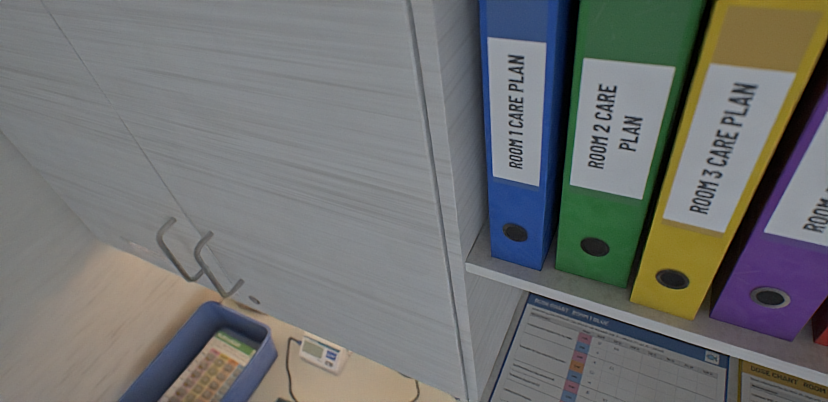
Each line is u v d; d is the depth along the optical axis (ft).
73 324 3.755
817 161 0.957
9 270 3.279
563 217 1.400
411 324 2.148
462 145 1.382
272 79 1.443
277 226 2.104
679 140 1.036
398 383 4.216
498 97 1.190
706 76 0.921
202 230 2.555
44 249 3.447
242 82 1.522
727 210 1.092
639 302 1.439
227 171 1.973
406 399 4.107
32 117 2.588
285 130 1.590
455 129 1.306
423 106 1.255
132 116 2.034
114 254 3.930
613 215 1.312
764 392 2.252
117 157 2.416
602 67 1.044
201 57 1.532
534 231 1.460
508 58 1.104
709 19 0.929
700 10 0.890
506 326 2.616
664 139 1.095
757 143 0.960
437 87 1.174
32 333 3.501
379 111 1.324
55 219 3.469
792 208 1.047
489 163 1.356
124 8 1.546
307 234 2.024
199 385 4.293
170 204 2.515
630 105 1.074
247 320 4.472
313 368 4.428
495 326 2.356
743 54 0.866
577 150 1.219
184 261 3.070
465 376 2.323
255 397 4.308
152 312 4.380
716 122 0.971
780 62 0.847
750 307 1.289
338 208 1.768
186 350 4.545
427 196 1.479
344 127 1.439
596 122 1.141
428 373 2.445
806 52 0.820
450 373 2.316
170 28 1.505
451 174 1.362
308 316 2.696
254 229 2.238
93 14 1.651
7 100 2.590
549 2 0.978
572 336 2.578
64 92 2.186
